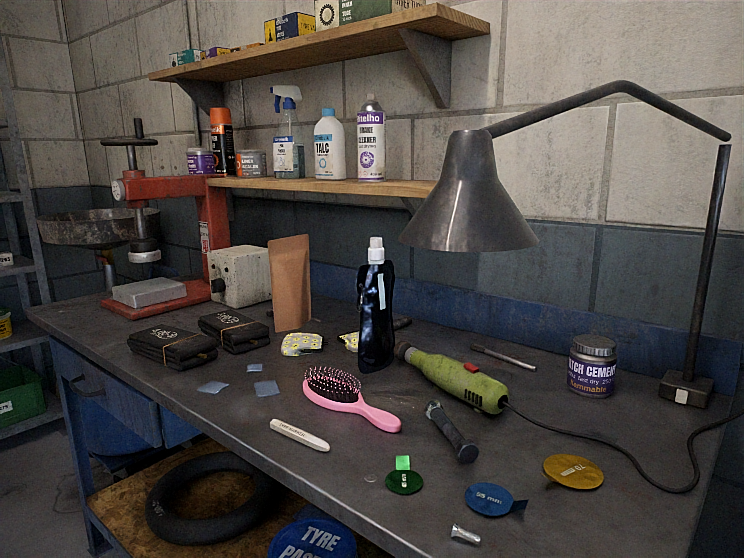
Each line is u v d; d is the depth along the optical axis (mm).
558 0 916
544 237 1025
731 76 775
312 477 649
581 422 770
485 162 455
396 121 1209
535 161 1005
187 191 1407
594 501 597
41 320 1307
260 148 1574
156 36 1843
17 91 2244
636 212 901
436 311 1215
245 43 1519
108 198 2420
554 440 723
